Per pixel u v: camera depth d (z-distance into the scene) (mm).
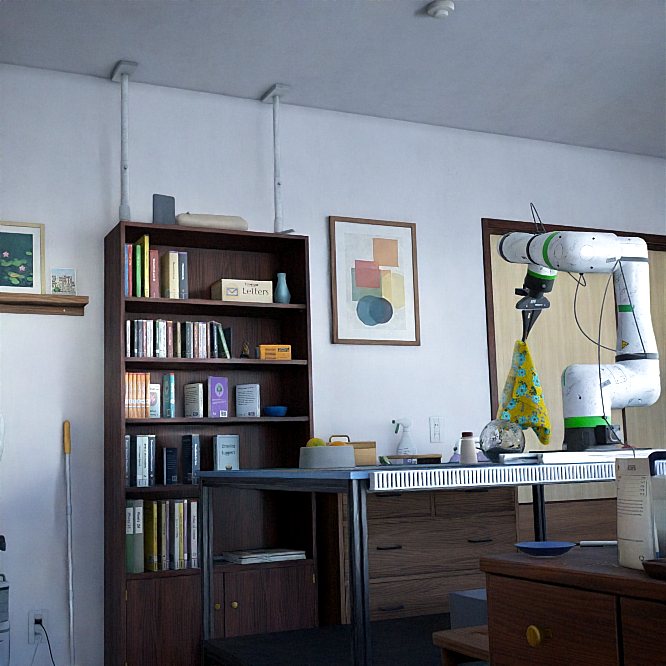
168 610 3566
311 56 3889
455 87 4265
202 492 3451
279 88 4160
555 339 4915
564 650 1330
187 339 3766
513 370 3456
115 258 3737
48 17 3483
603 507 4910
